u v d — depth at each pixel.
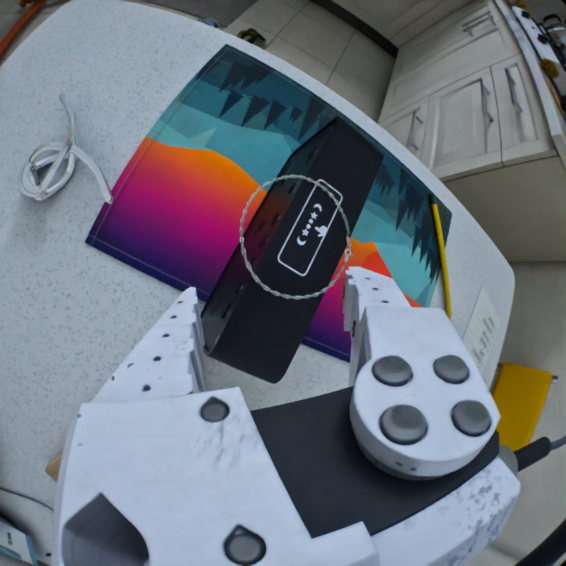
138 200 0.182
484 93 0.485
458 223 0.321
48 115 0.146
